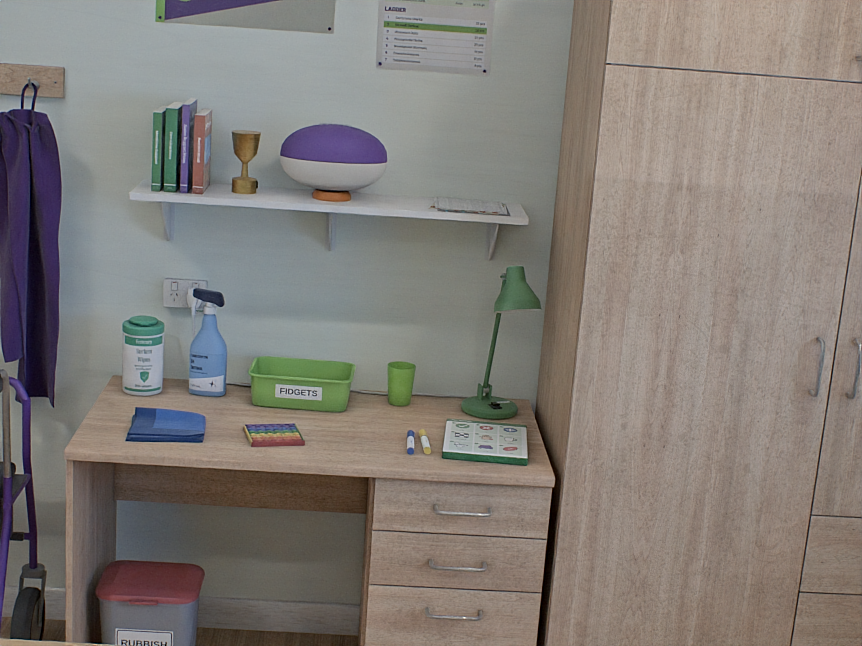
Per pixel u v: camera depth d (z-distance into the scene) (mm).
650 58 3027
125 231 3708
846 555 3338
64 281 3736
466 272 3766
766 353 3204
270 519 3926
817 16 3016
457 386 3846
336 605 3985
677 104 3054
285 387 3592
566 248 3445
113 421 3422
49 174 3571
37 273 3691
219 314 3773
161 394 3655
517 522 3310
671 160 3084
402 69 3624
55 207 3589
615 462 3258
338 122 3654
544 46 3622
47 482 3877
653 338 3186
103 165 3662
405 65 3621
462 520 3304
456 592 3350
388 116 3655
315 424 3511
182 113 3452
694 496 3286
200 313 3733
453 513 3251
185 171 3488
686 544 3316
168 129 3461
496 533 3315
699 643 3383
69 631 3343
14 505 3891
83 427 3364
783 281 3162
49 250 3612
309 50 3605
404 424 3561
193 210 3700
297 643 3933
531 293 3512
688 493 3284
